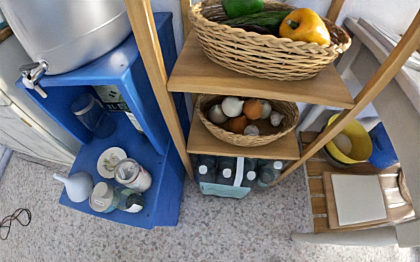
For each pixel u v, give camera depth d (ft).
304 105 2.434
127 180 1.239
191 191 2.784
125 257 2.078
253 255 2.220
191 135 1.872
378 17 1.132
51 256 1.813
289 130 1.576
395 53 0.610
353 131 2.372
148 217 1.386
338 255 2.127
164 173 1.763
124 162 1.324
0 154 2.456
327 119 2.669
